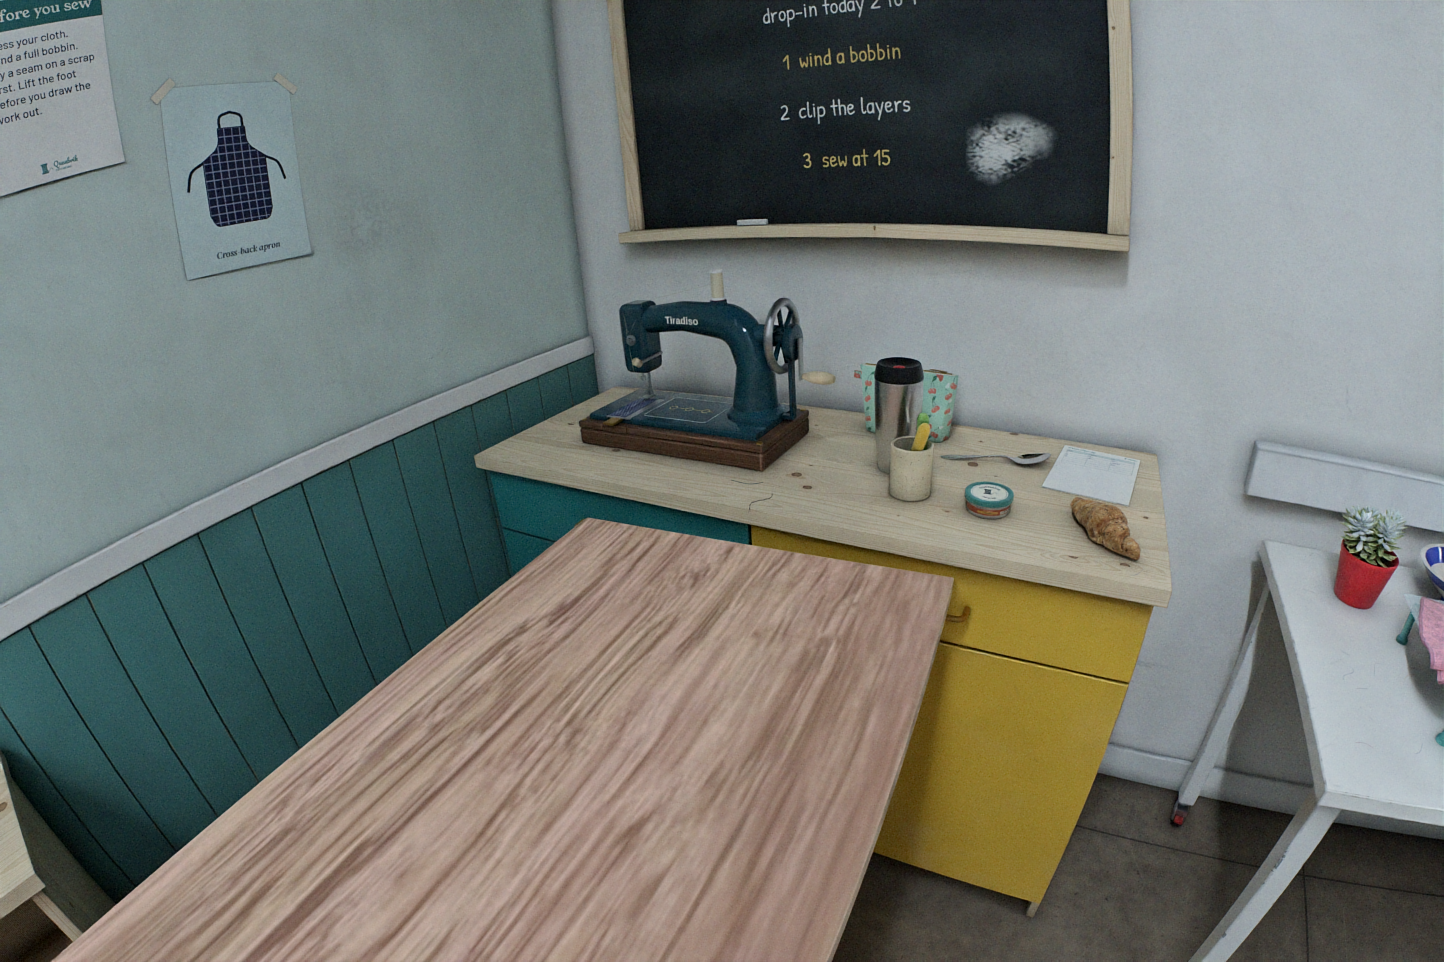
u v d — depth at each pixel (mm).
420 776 631
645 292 1626
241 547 1050
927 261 1246
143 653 904
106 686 847
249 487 1045
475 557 1551
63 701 781
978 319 1241
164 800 938
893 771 599
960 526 962
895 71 1101
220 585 1022
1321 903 975
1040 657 920
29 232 655
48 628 759
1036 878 1091
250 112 905
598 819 578
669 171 1436
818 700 699
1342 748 595
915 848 1224
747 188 1361
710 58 1268
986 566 891
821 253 1355
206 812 1012
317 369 1137
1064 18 905
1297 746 1161
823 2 1103
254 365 1028
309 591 1183
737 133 1316
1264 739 1205
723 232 1375
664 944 460
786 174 1304
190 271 891
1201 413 1070
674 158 1415
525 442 1441
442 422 1405
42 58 587
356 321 1189
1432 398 795
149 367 867
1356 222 780
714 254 1485
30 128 609
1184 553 1184
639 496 1186
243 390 1018
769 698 710
